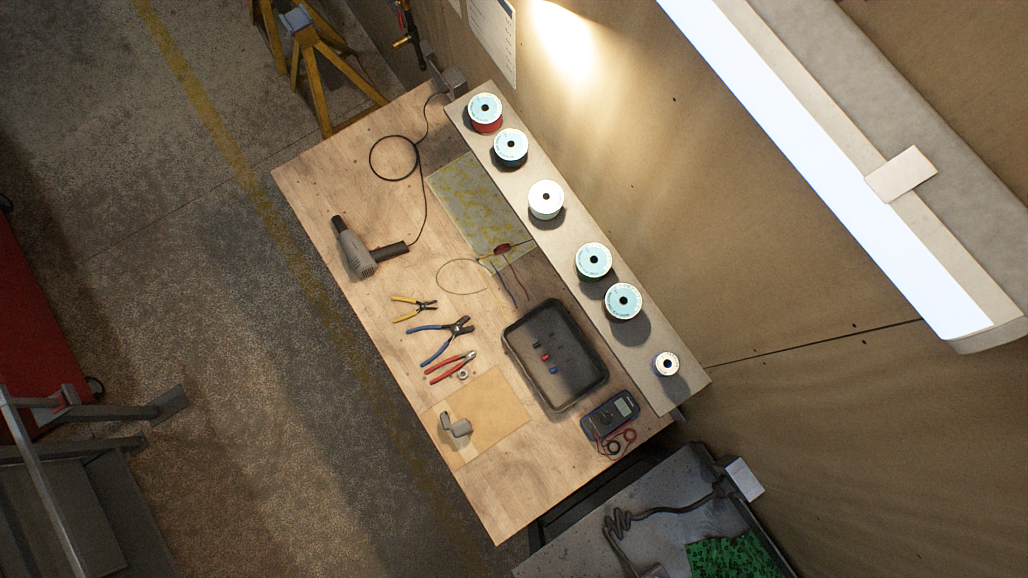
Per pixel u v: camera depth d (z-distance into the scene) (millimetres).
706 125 752
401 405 2645
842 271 678
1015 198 323
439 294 1841
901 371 689
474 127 1462
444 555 2498
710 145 771
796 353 891
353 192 1924
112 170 2922
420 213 1905
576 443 1733
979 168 328
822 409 922
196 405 2652
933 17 422
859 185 360
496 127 1454
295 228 2845
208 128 2972
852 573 1235
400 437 2612
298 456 2597
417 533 2519
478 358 1793
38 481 1767
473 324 1818
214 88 3025
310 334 2723
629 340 1341
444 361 1779
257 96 3013
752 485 1444
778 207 716
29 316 2435
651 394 1313
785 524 1457
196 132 2968
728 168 764
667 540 1669
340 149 1960
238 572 2490
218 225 2852
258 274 2793
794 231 715
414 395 1769
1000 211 326
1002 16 384
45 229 2853
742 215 800
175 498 2561
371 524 2529
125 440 2516
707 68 683
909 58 456
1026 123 408
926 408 688
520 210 1417
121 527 2357
